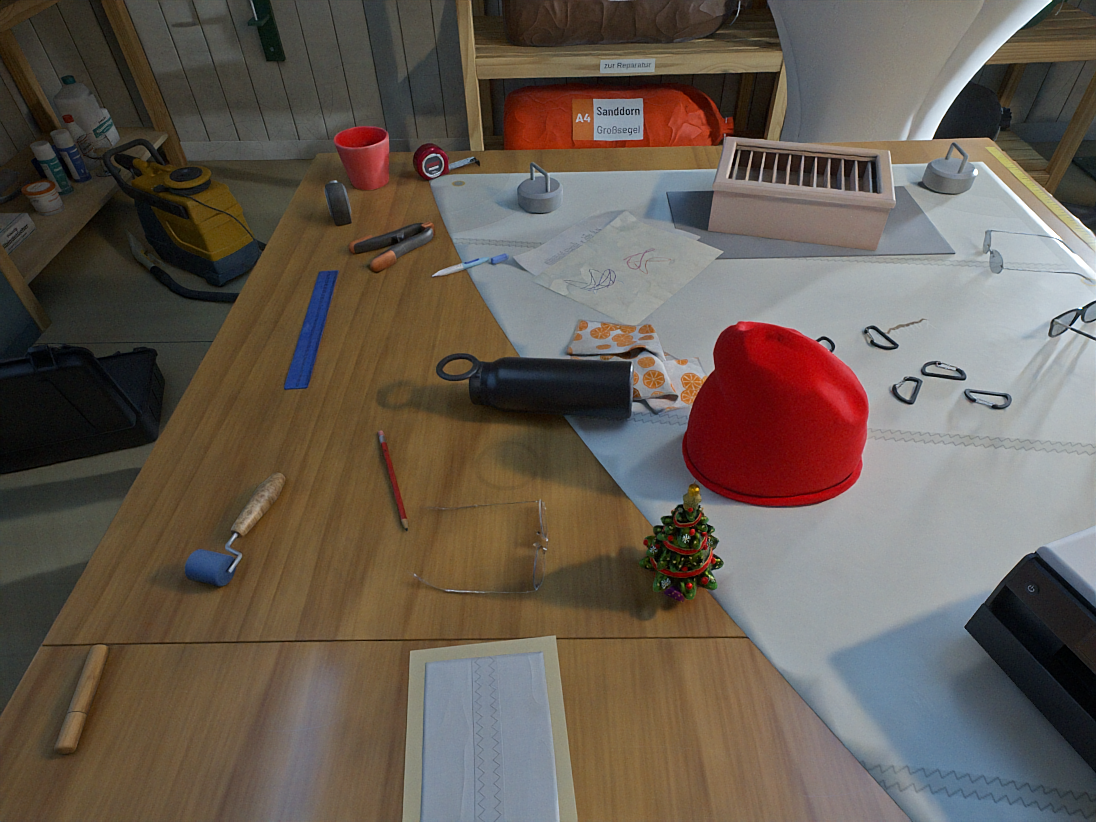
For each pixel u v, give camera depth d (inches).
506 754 25.39
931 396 38.43
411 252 50.45
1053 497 33.30
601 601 29.82
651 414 37.90
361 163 55.43
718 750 25.40
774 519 32.70
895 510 32.93
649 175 58.31
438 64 124.16
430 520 33.11
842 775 24.74
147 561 31.83
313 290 47.22
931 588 29.94
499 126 131.55
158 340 95.67
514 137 112.90
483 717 26.35
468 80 103.45
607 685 27.20
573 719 26.29
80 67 125.06
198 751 25.82
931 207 53.29
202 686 27.57
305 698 27.11
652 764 25.10
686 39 104.11
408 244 49.85
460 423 37.76
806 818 23.80
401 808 24.27
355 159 55.14
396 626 29.20
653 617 29.23
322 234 52.54
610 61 101.75
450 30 120.35
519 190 53.81
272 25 118.97
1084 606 23.23
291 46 122.28
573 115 111.15
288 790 24.78
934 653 27.87
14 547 71.45
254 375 41.00
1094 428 36.45
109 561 31.88
